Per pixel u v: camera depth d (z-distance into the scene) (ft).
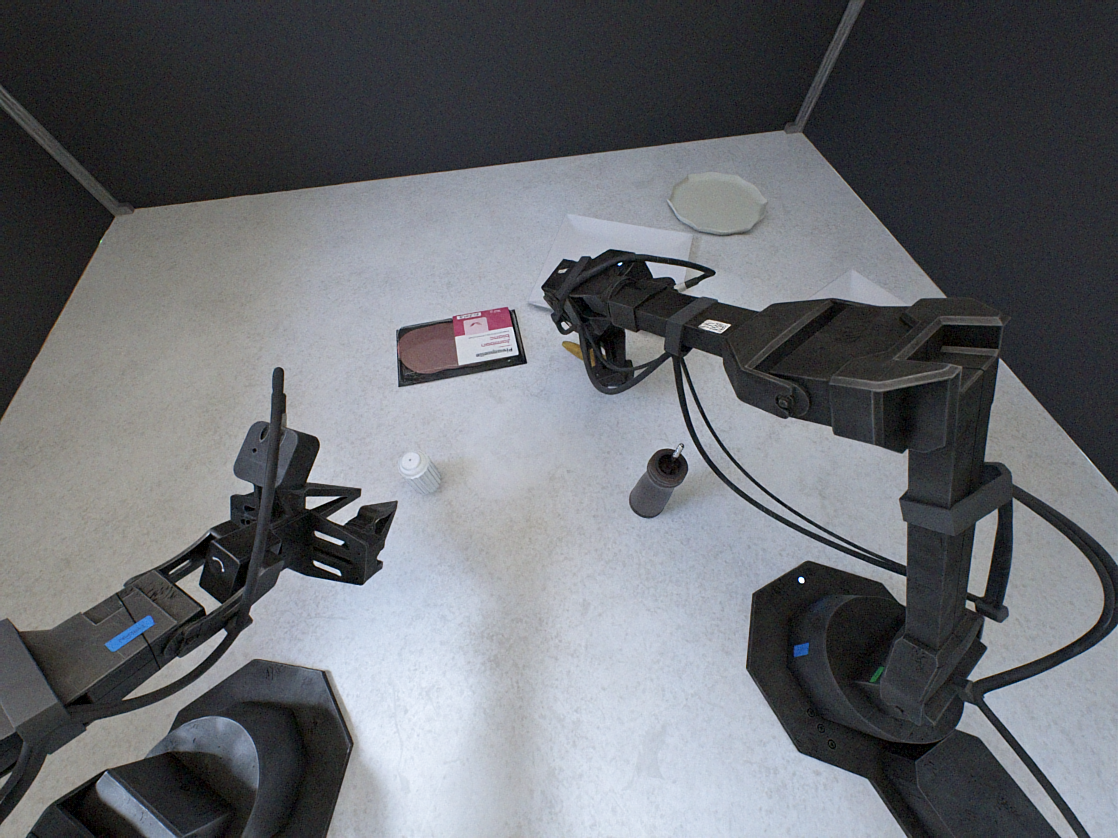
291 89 2.540
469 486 1.887
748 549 1.716
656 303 1.194
